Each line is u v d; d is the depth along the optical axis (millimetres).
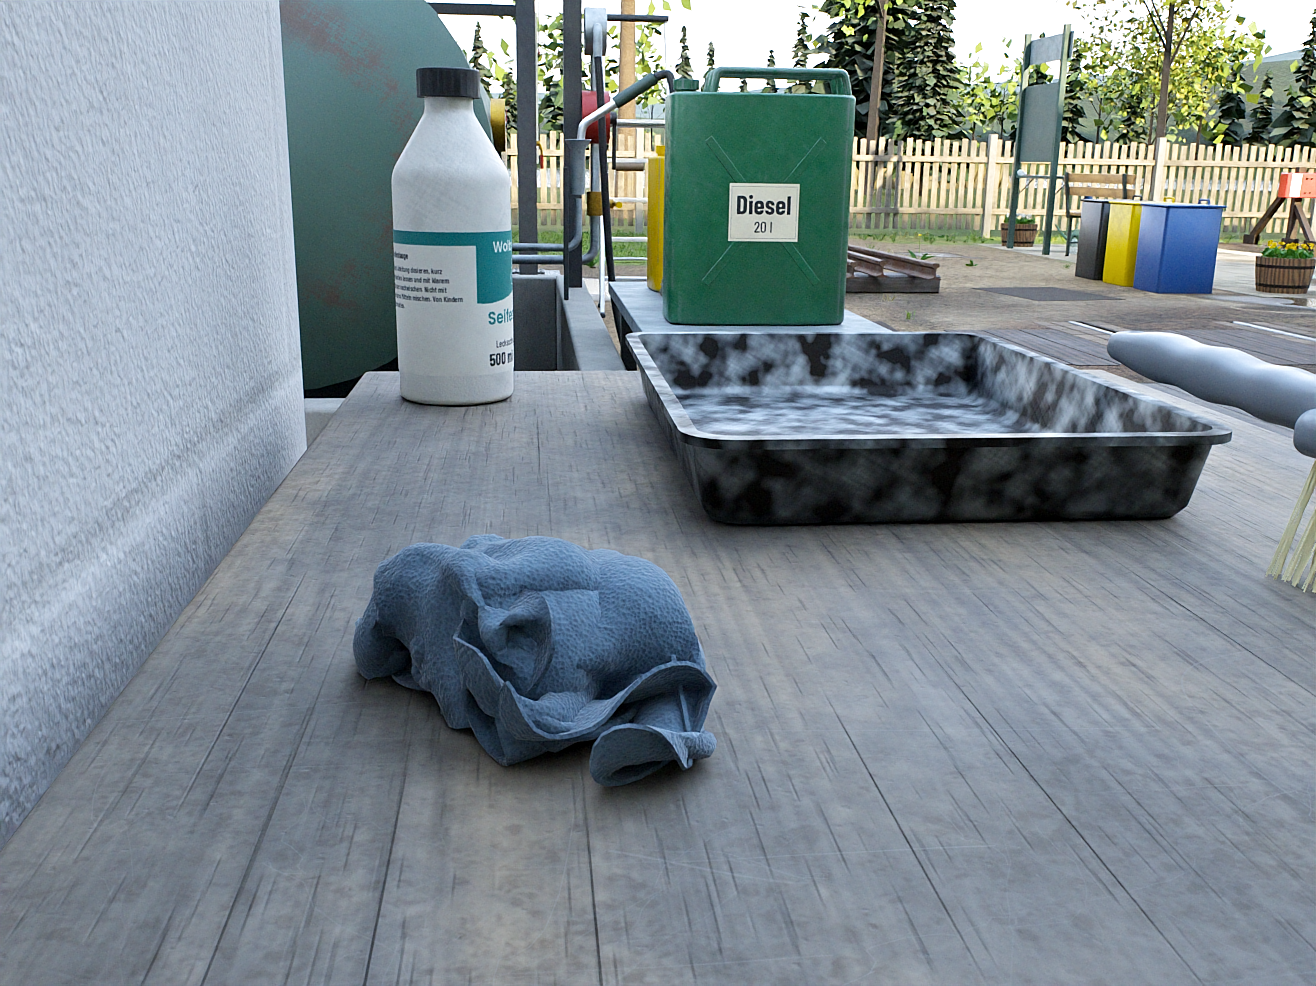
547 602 301
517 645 302
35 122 412
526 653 301
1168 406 552
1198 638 386
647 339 762
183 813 274
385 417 698
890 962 226
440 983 219
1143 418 564
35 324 410
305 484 552
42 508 414
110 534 480
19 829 267
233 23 694
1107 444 488
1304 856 264
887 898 246
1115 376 875
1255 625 398
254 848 261
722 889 248
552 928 235
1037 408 676
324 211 2361
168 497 558
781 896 246
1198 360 492
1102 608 411
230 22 687
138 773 291
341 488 546
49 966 222
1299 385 447
